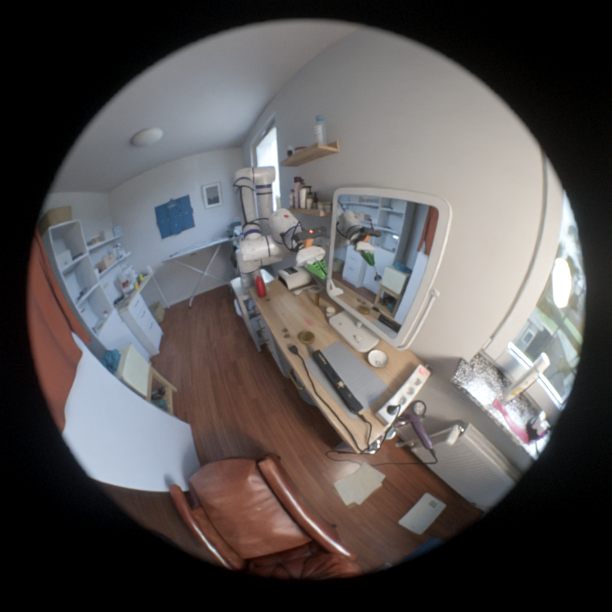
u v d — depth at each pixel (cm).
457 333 37.4
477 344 30.1
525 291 14.4
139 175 91.3
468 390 25.7
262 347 156.2
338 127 42.8
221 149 147.3
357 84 19.6
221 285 269.8
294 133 66.2
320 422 94.1
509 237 14.3
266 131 103.1
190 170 141.6
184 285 228.1
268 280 125.8
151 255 168.6
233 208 215.1
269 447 77.5
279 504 27.2
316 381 51.9
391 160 35.8
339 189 50.8
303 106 46.7
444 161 21.4
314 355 57.8
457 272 33.5
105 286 85.0
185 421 82.0
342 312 78.8
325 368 52.2
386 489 41.7
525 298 14.6
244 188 66.9
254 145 133.5
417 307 39.4
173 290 218.6
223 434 81.1
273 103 61.2
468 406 31.4
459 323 36.3
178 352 143.6
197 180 157.5
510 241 14.4
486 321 26.6
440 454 33.2
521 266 12.8
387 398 43.2
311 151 51.5
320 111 42.5
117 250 108.3
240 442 78.1
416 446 51.4
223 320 191.5
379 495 39.0
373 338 63.5
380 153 37.4
